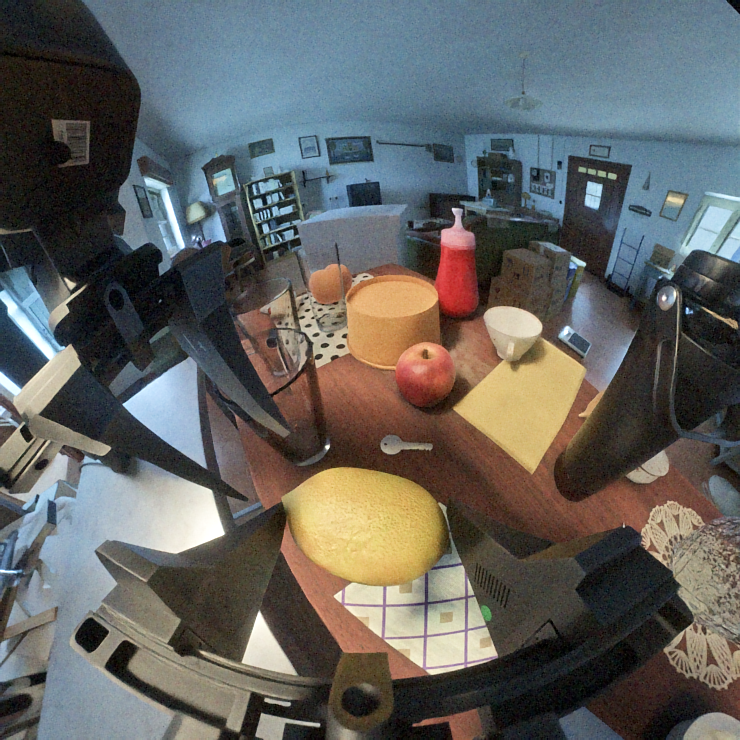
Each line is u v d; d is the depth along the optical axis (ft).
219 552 0.180
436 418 0.913
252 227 10.418
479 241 4.619
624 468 0.326
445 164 11.900
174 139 3.755
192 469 0.210
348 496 0.292
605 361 4.319
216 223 9.190
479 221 4.182
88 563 0.412
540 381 0.939
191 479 0.205
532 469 0.679
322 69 2.701
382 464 0.816
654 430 0.229
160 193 5.253
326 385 1.104
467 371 1.053
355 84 3.798
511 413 0.859
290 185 9.166
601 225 6.548
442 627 0.388
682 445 1.996
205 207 7.695
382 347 1.056
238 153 7.046
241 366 0.283
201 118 3.348
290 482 0.801
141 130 2.305
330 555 0.253
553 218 8.653
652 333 0.216
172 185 6.033
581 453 0.487
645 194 3.440
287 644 0.408
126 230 3.274
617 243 6.192
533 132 6.052
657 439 0.226
